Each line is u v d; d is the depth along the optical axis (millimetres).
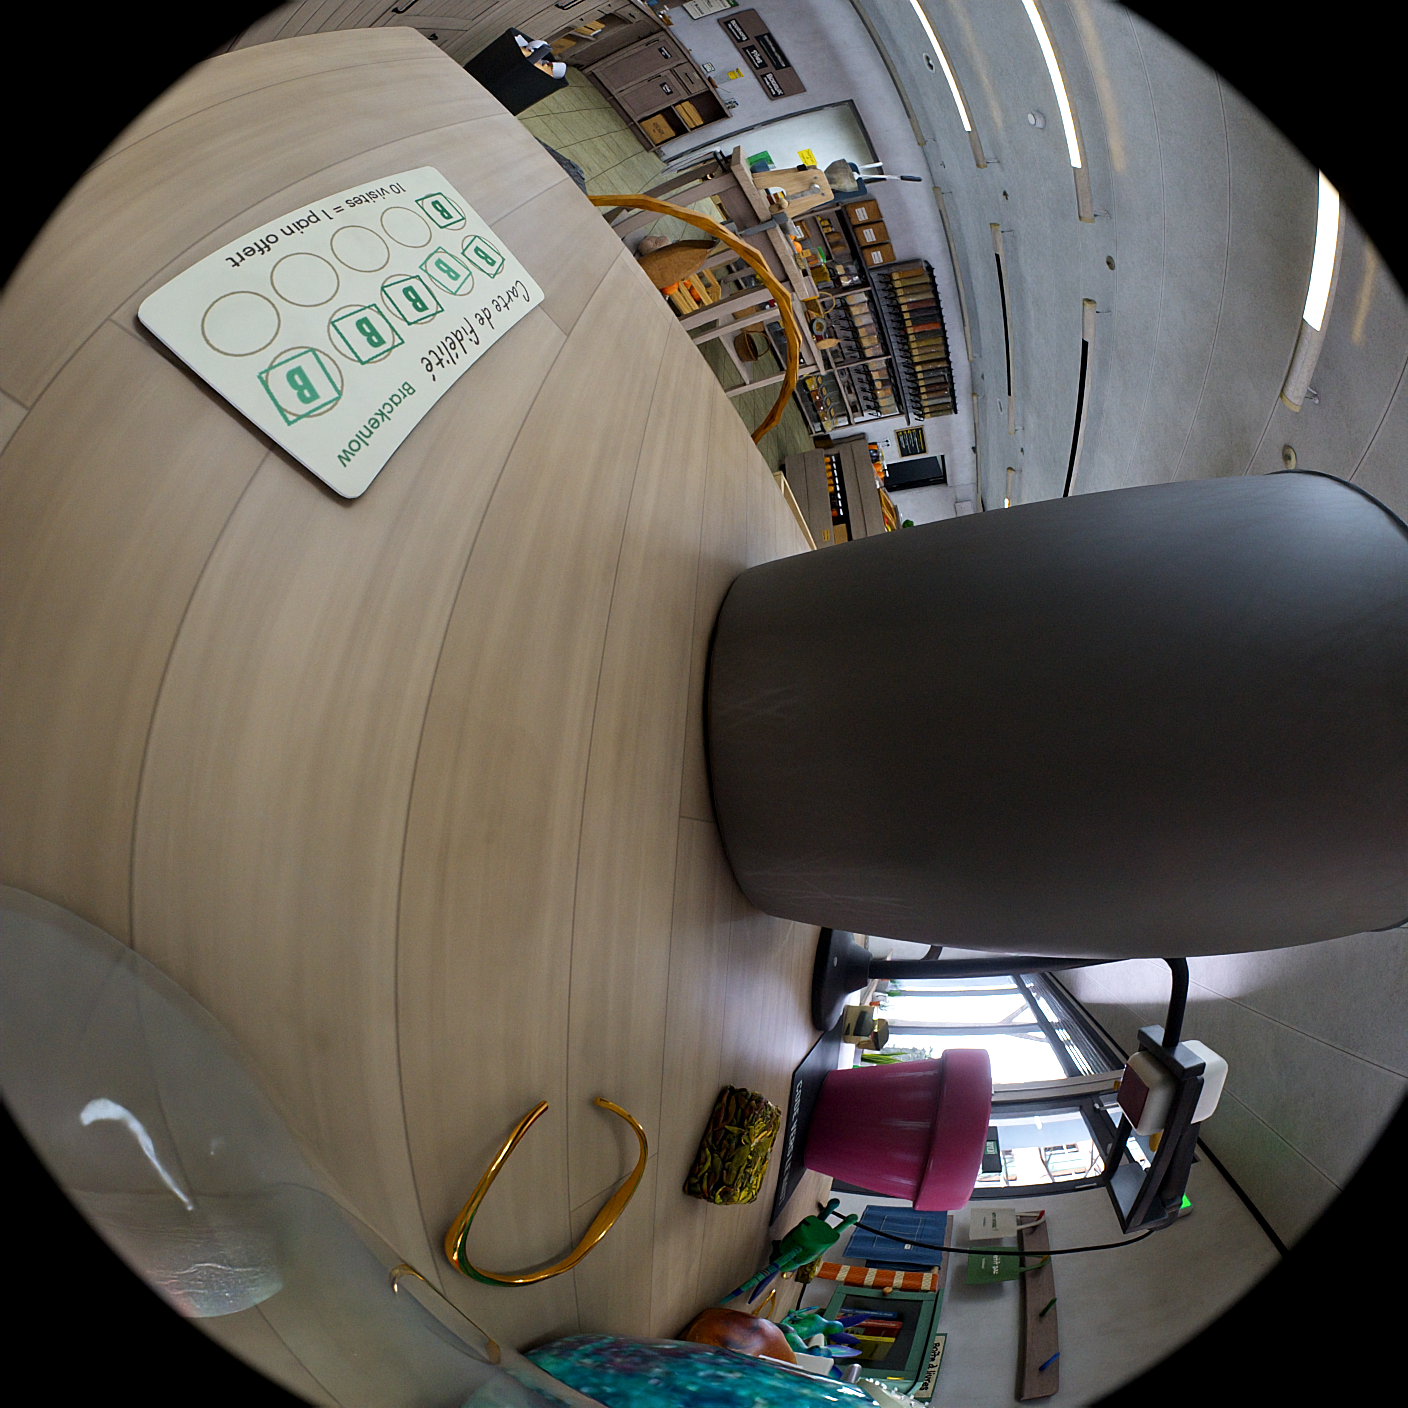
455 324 68
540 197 87
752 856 148
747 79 1544
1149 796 76
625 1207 72
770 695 140
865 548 156
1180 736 72
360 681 58
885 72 1190
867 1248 701
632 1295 65
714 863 152
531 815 86
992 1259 490
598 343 117
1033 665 98
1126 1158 696
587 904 96
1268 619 57
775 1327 76
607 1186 77
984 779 102
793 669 138
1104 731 84
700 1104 124
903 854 116
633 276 138
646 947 113
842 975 264
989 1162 1142
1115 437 1777
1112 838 82
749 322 2259
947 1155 167
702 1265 101
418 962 58
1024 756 96
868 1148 201
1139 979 1739
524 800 85
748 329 2788
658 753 129
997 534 125
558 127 1223
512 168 74
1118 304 1109
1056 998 3091
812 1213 261
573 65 1179
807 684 134
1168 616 78
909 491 7149
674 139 2130
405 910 59
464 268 67
